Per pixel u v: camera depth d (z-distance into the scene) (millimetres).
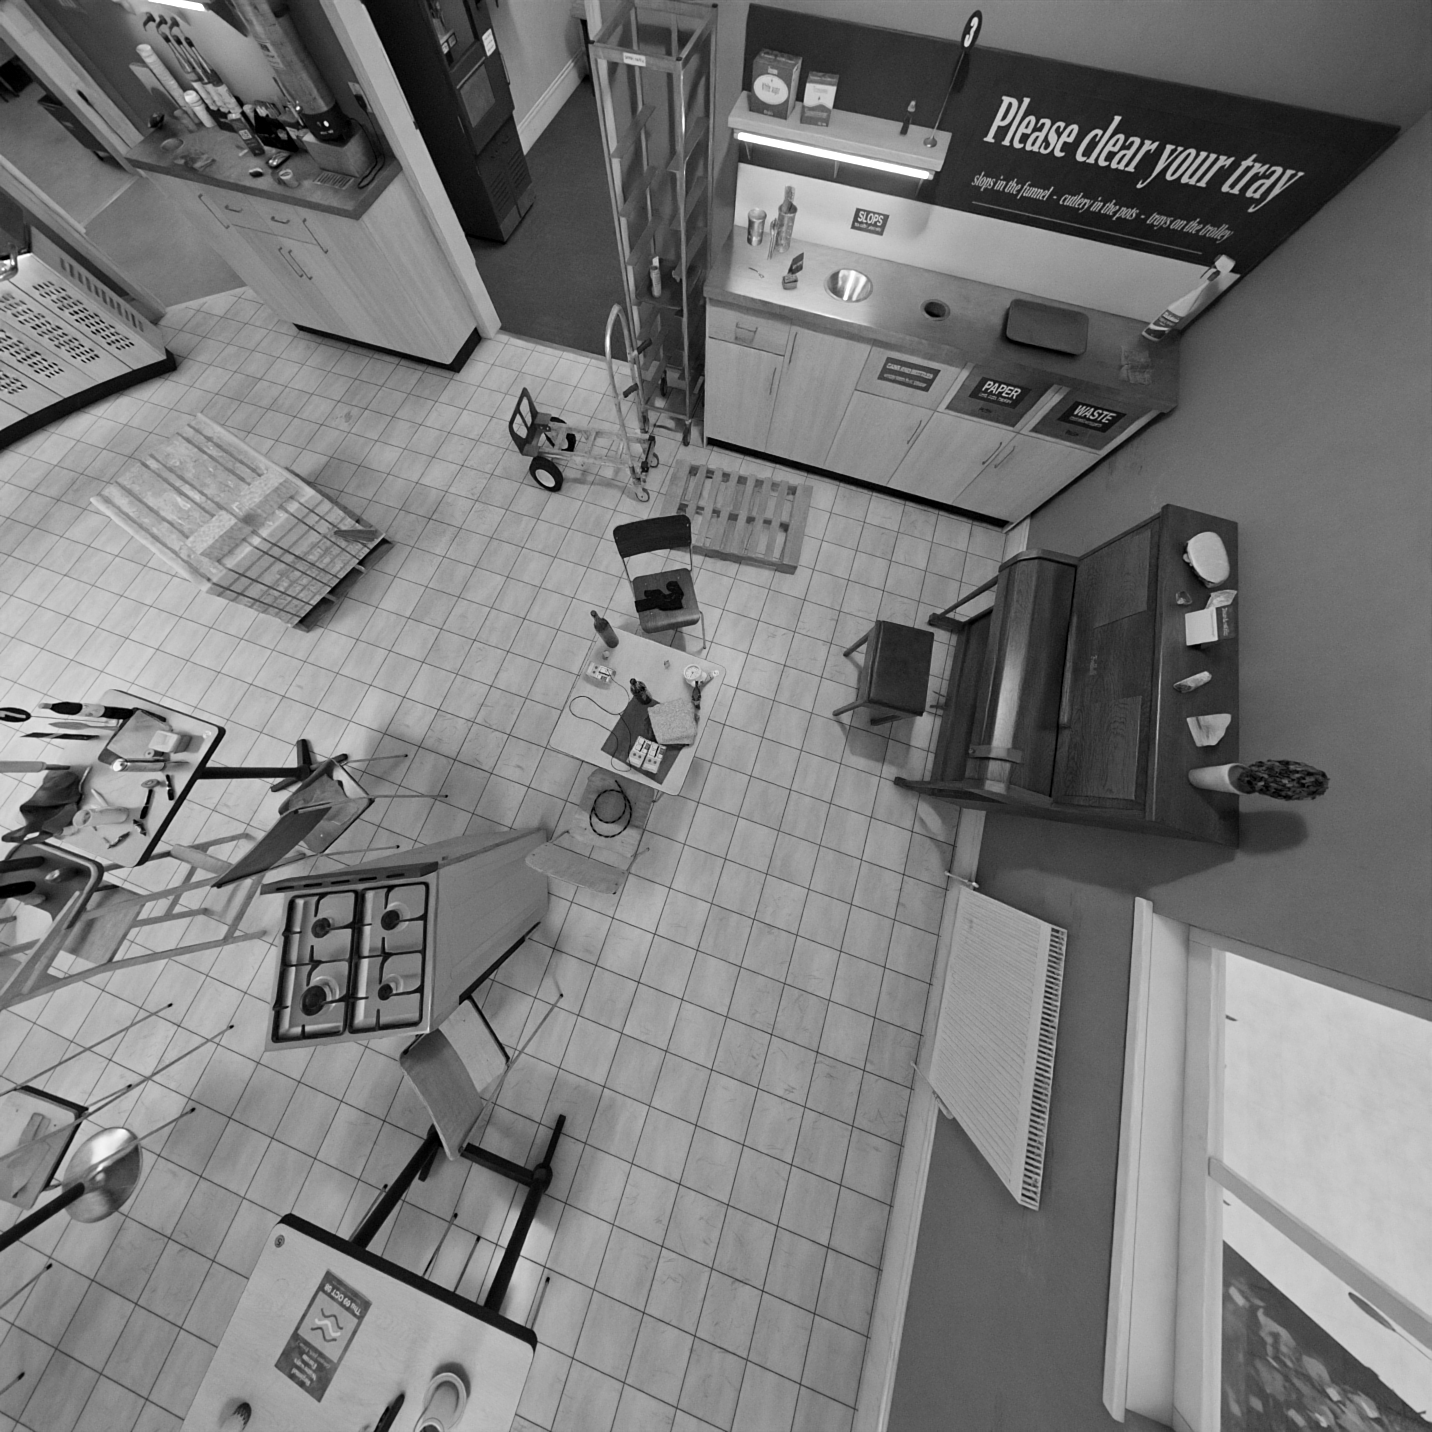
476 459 2663
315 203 1976
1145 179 1392
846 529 2538
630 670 1518
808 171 1636
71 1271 1618
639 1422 1521
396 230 2171
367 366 2870
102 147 3348
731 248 1830
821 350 1879
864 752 2182
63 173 3434
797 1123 1764
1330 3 1059
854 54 1348
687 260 1823
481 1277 1625
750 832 2074
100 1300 1596
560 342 2936
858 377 1940
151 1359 1553
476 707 2233
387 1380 1023
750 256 1817
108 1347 1561
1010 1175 1244
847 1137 1752
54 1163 1360
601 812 1666
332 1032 1071
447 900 1215
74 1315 1584
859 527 2543
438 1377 1012
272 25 1619
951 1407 1244
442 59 2329
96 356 2589
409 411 2765
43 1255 1630
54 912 1281
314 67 1759
